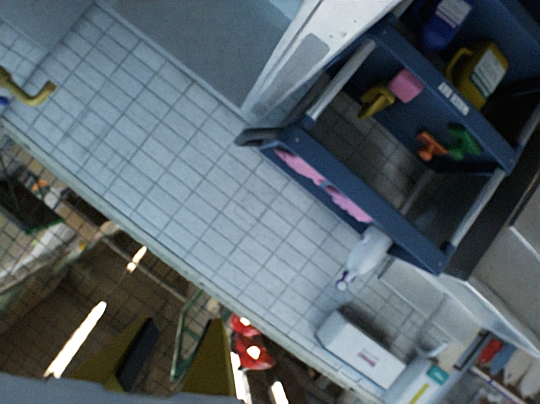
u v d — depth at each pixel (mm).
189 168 1206
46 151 1146
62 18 1011
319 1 358
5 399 77
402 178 1293
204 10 1068
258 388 6896
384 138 1274
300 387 5871
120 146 1174
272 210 1248
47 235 2721
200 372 108
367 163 1273
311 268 1279
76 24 1124
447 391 5436
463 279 948
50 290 4657
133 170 1185
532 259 994
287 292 1276
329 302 1296
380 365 1205
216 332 122
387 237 1127
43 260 2898
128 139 1176
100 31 1136
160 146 1189
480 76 1044
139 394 4276
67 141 1152
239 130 1215
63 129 1148
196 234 1225
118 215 1187
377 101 1038
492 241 973
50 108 1137
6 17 793
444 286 1224
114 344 124
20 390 79
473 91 1047
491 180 906
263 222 1247
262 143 1093
